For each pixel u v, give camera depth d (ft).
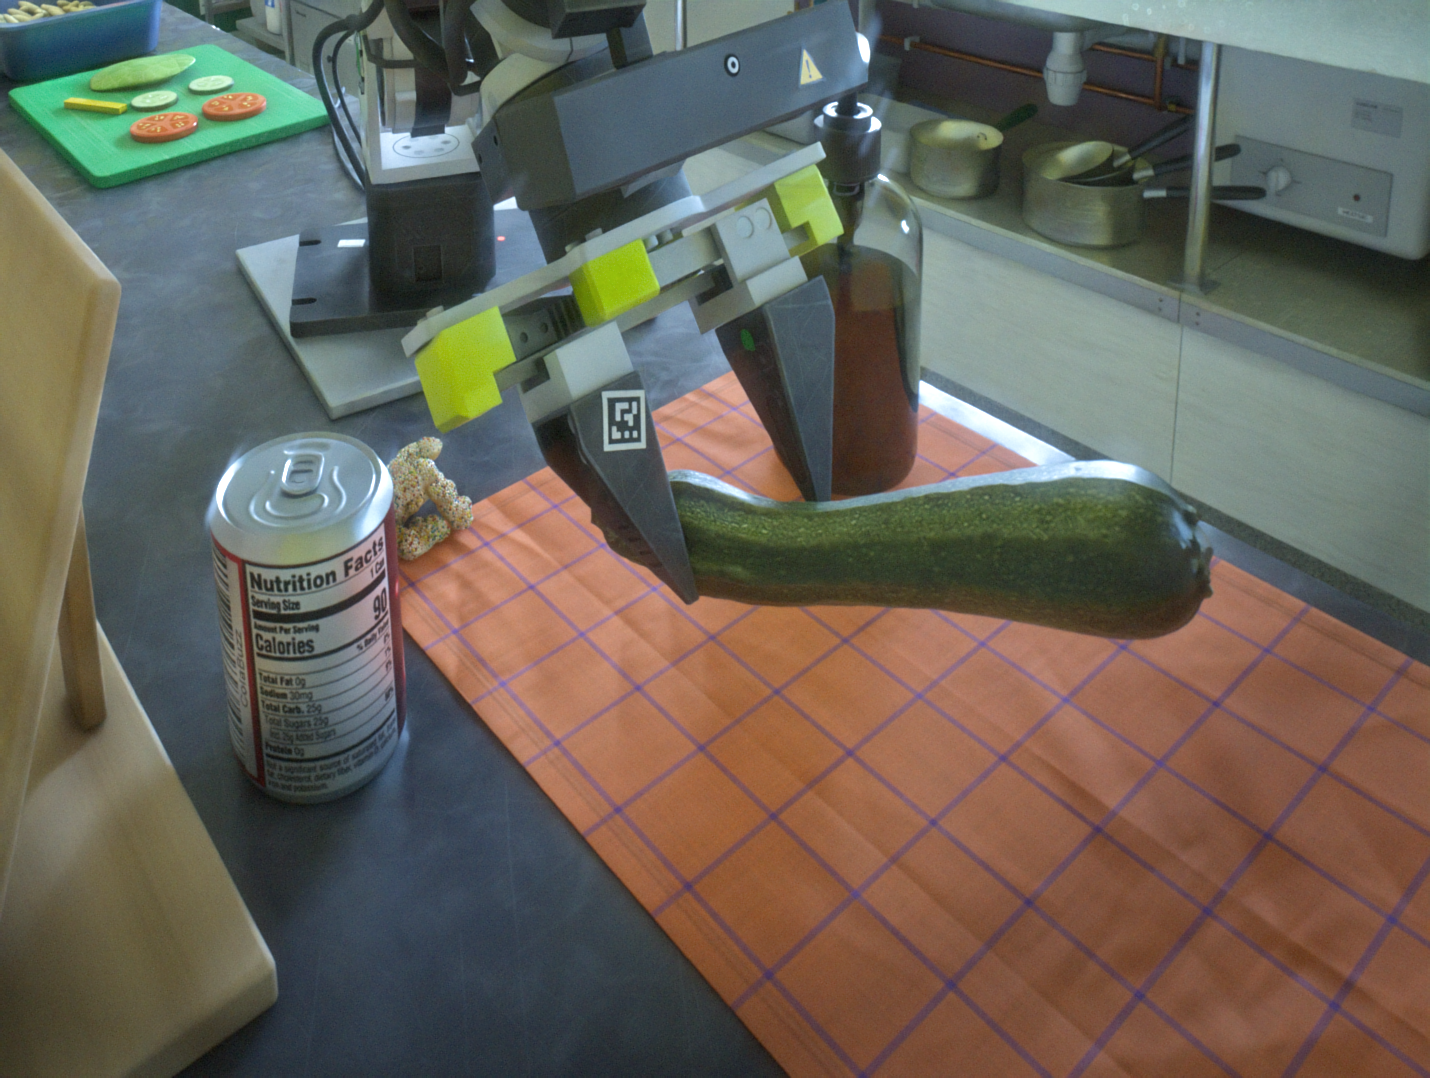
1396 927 1.189
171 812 1.346
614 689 1.530
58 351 1.058
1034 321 7.438
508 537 1.813
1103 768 1.377
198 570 1.794
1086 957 1.181
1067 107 8.903
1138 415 6.967
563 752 1.445
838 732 1.447
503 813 1.376
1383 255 6.852
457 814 1.379
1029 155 7.635
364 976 1.212
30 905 1.252
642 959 1.210
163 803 1.357
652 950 1.218
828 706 1.483
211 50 4.309
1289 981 1.148
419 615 1.673
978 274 7.723
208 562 1.809
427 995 1.191
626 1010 1.165
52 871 1.287
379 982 1.206
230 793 1.425
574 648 1.598
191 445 2.096
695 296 1.396
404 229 2.415
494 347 1.189
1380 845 1.270
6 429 1.140
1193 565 1.027
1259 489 6.461
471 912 1.268
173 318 2.532
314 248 2.652
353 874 1.318
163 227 2.974
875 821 1.333
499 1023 1.162
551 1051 1.135
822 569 1.182
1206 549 1.039
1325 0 5.551
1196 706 1.449
